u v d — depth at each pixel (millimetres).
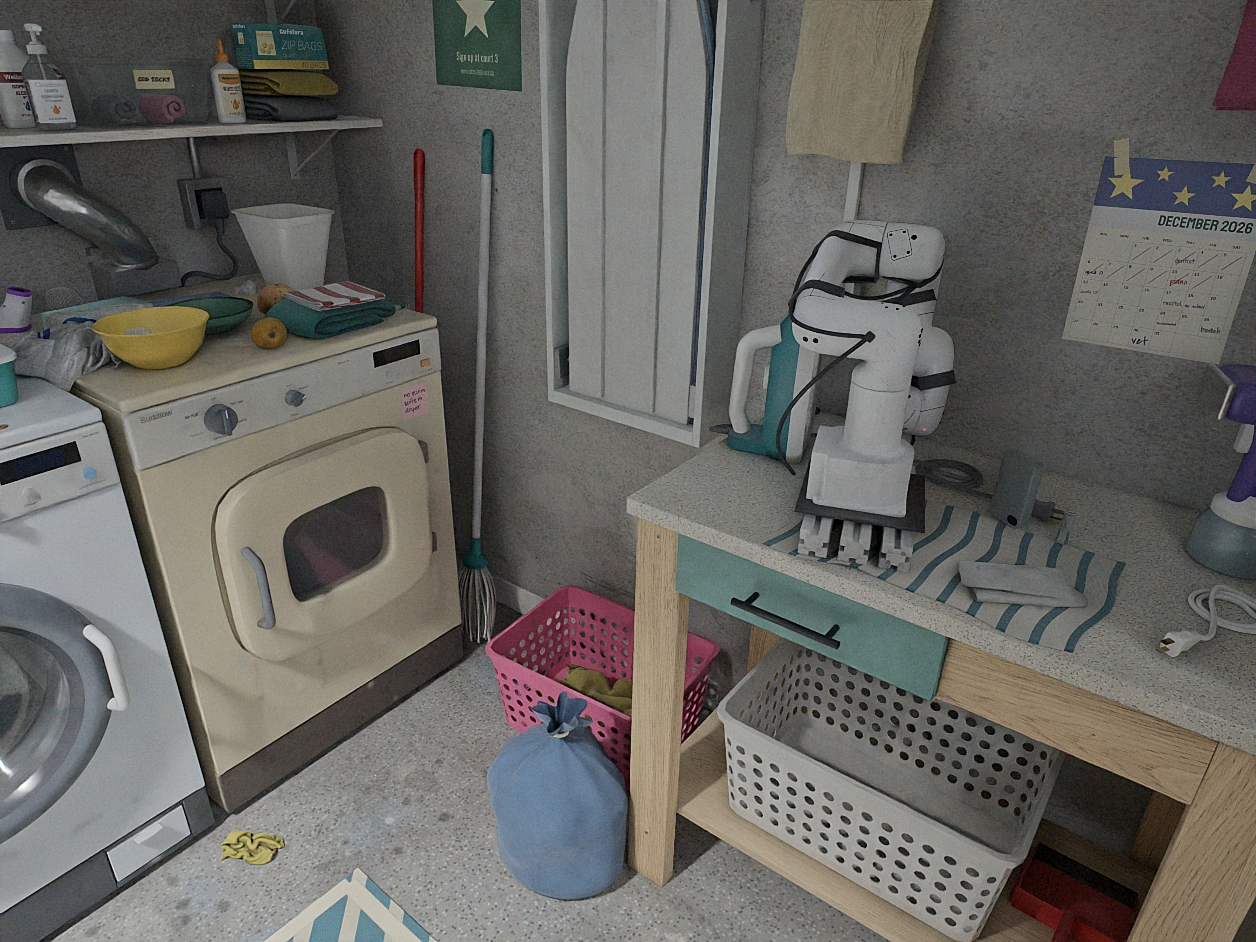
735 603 1219
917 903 1399
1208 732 904
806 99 1385
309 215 1857
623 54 1543
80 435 1341
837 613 1167
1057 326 1354
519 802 1586
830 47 1339
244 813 1833
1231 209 1166
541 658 2189
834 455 1179
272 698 1806
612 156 1635
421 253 2181
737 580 1259
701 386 1666
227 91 1851
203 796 1737
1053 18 1216
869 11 1279
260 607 1661
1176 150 1182
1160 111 1178
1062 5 1204
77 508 1375
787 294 1627
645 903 1654
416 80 2036
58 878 1533
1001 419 1459
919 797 1653
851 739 1765
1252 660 981
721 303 1630
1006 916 1427
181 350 1505
